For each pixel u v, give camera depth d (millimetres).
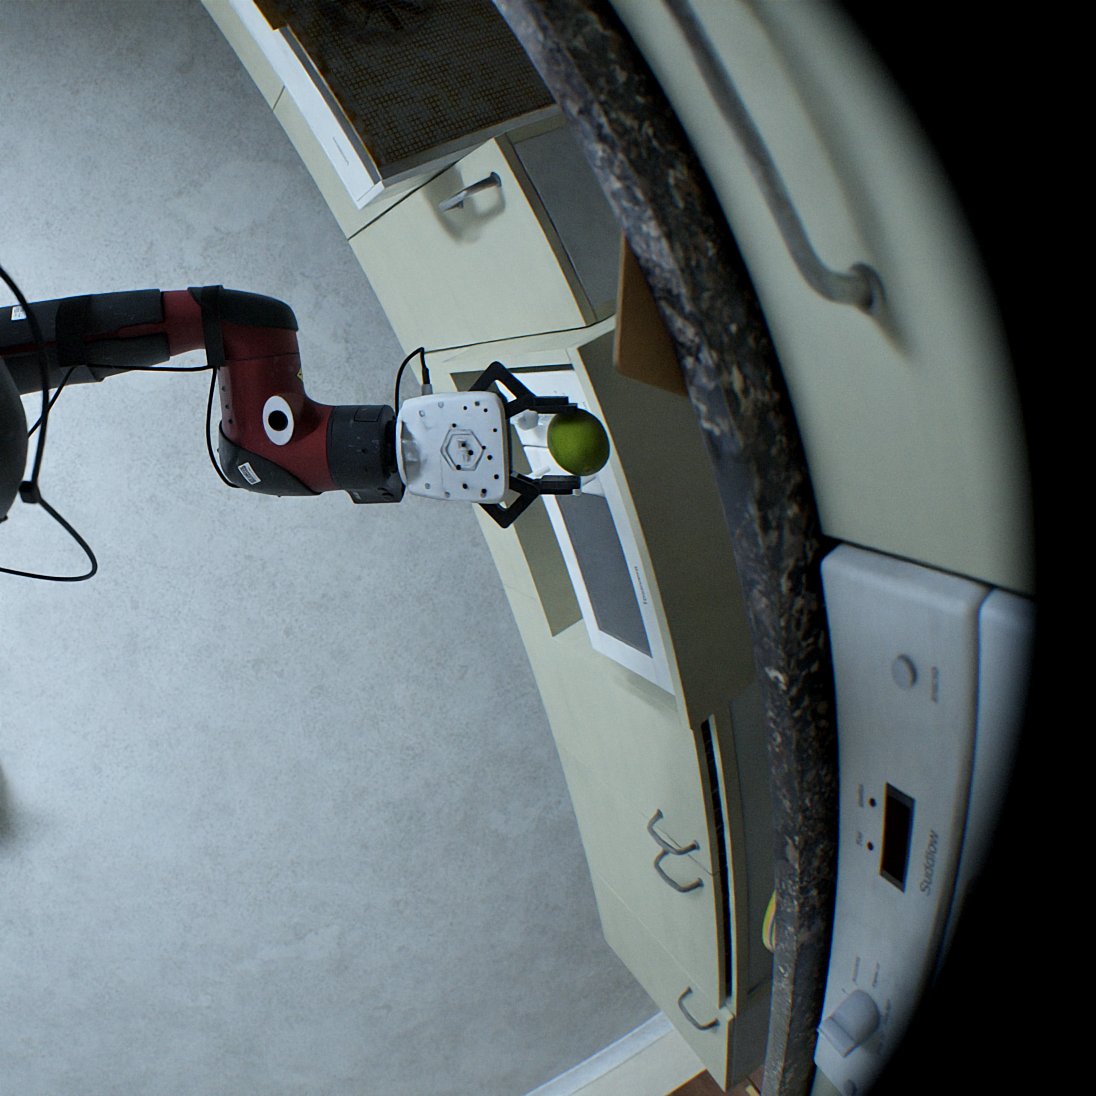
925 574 216
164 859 2036
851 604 265
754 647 332
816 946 341
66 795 2003
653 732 1113
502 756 1993
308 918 2074
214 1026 2144
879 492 234
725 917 1118
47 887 2052
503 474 693
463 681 1955
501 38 891
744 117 182
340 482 780
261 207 1756
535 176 803
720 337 278
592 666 1114
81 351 777
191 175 1742
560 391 875
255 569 1904
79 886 2051
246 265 1781
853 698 280
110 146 1730
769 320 268
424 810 2018
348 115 918
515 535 1219
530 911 2087
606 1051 2210
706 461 787
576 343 787
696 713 843
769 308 264
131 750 1981
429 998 2139
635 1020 2201
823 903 334
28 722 1969
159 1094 2199
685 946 1204
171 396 1834
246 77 1695
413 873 2053
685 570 810
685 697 839
